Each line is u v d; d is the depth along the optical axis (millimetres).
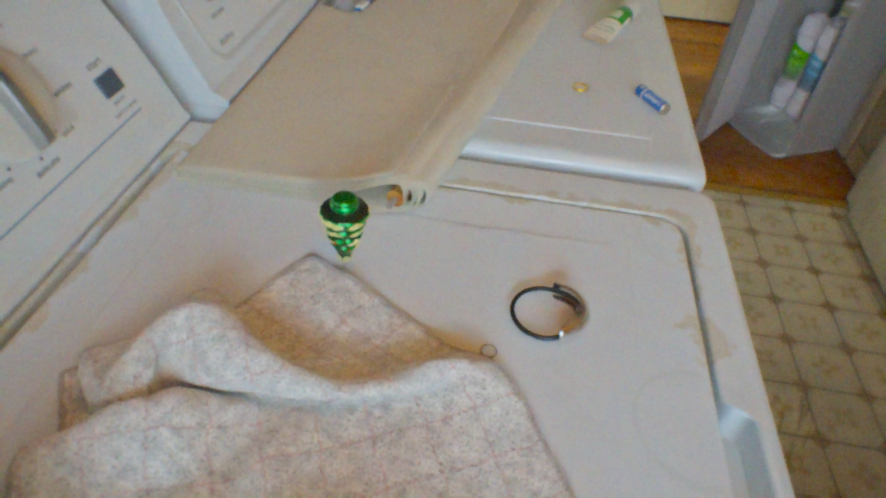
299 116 625
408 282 482
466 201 565
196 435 355
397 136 588
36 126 455
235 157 570
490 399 390
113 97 555
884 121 2185
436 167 554
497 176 599
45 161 484
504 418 386
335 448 369
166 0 621
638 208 573
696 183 627
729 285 503
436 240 521
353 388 374
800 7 2345
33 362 410
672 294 490
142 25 623
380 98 661
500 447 376
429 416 389
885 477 1395
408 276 487
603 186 596
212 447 361
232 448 365
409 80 700
